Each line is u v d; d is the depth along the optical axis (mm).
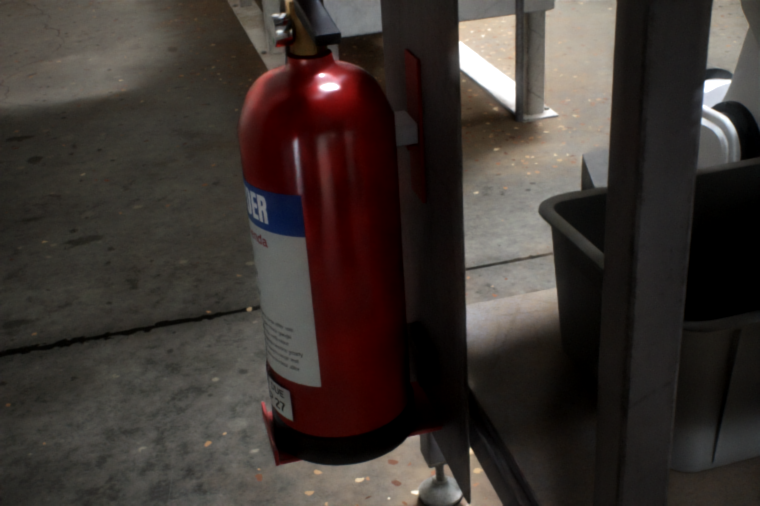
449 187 872
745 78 1536
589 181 1821
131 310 1818
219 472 1391
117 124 2759
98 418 1525
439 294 970
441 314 976
